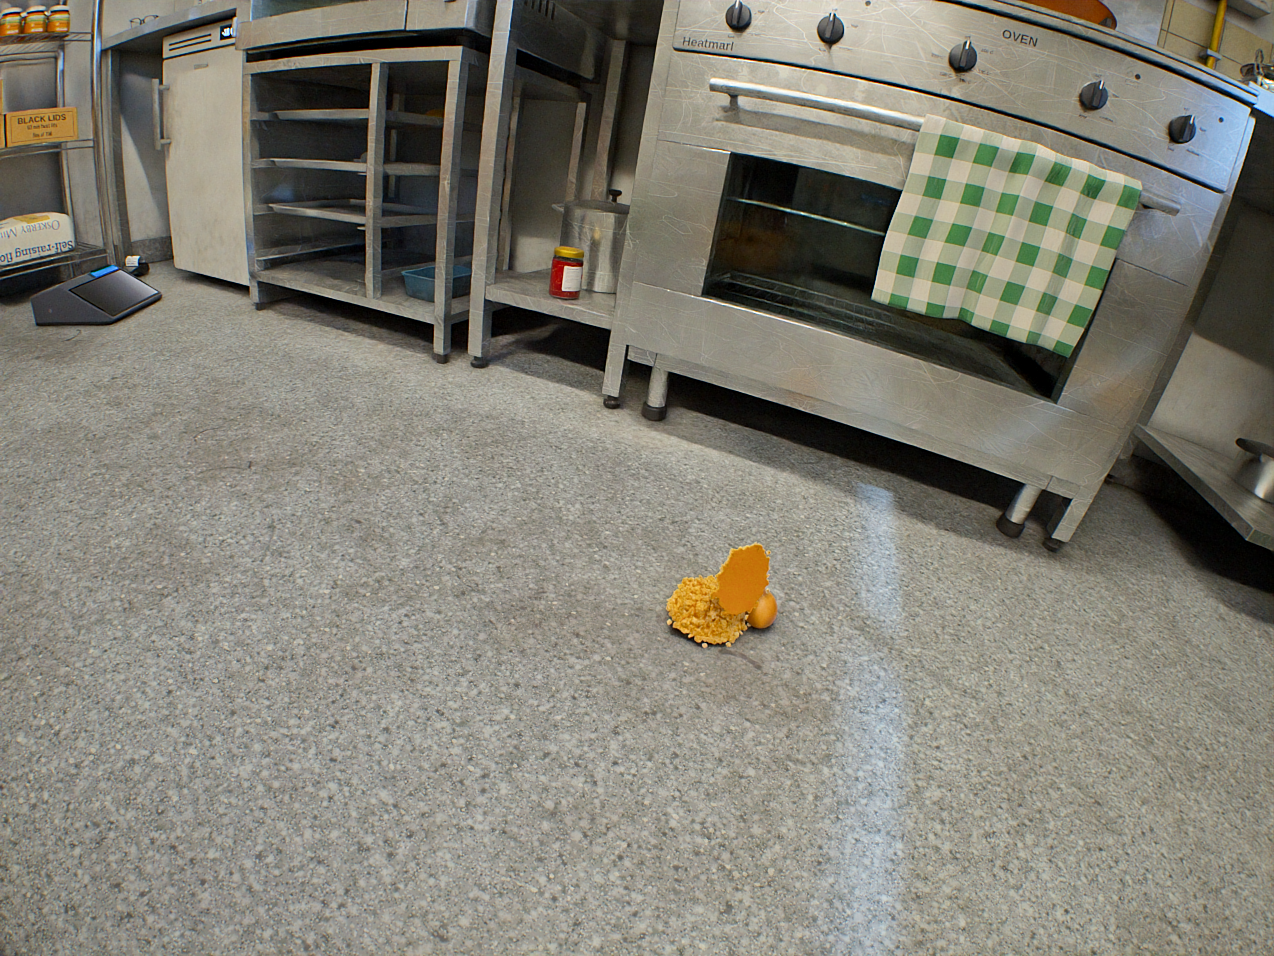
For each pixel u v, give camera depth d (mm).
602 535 794
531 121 1581
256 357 1146
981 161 645
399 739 461
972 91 659
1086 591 853
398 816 399
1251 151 673
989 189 658
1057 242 647
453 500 805
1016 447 844
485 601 639
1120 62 559
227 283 1662
